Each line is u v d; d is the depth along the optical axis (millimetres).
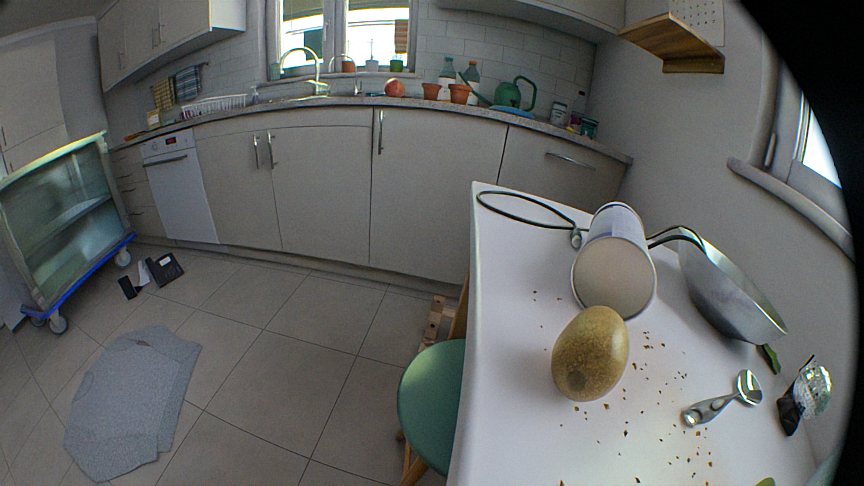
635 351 147
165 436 781
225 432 832
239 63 1209
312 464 780
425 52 999
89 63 1034
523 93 990
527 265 221
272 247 1462
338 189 1128
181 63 1215
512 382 132
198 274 1523
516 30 761
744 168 146
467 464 103
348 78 1199
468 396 131
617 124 661
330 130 954
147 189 1421
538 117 1036
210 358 1061
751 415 82
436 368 500
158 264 1426
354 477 756
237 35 1061
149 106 1498
